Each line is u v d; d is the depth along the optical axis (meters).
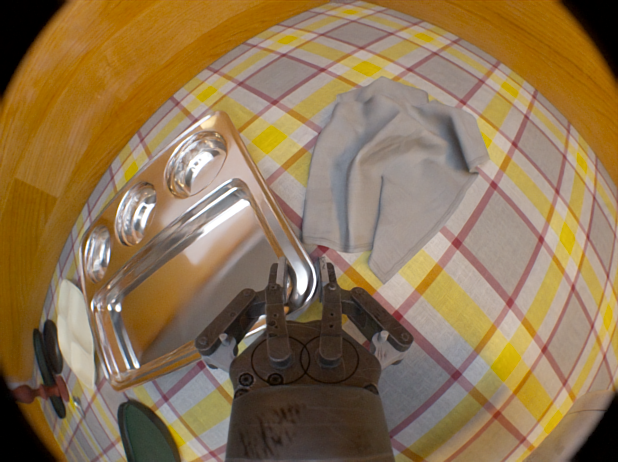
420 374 0.178
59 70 0.120
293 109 0.274
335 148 0.233
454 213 0.211
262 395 0.071
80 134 0.233
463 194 0.199
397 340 0.117
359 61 0.286
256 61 0.324
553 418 0.110
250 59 0.329
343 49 0.300
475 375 0.165
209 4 0.235
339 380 0.097
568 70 0.135
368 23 0.322
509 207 0.200
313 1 0.354
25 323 0.236
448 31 0.295
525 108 0.227
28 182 0.171
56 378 0.238
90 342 0.237
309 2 0.352
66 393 0.216
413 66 0.271
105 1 0.097
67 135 0.209
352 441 0.054
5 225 0.142
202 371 0.208
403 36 0.298
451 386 0.167
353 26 0.322
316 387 0.072
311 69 0.294
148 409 0.201
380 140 0.193
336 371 0.102
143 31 0.196
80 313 0.256
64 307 0.264
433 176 0.216
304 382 0.096
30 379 0.249
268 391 0.072
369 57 0.287
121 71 0.223
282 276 0.170
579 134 0.196
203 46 0.307
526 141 0.214
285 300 0.173
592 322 0.131
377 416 0.069
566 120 0.207
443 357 0.178
